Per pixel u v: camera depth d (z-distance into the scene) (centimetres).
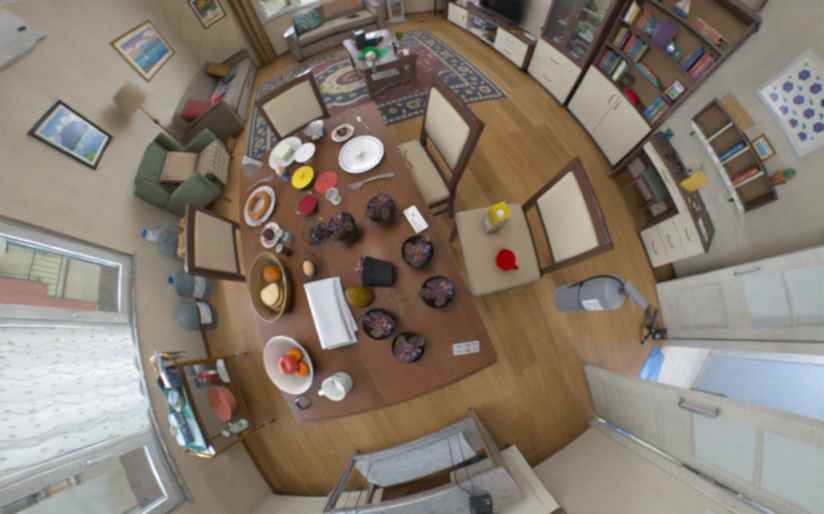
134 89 55.4
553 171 176.1
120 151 63.4
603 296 88.2
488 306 145.2
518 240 108.9
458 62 228.0
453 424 110.2
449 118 88.3
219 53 188.1
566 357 129.3
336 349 70.0
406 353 59.8
